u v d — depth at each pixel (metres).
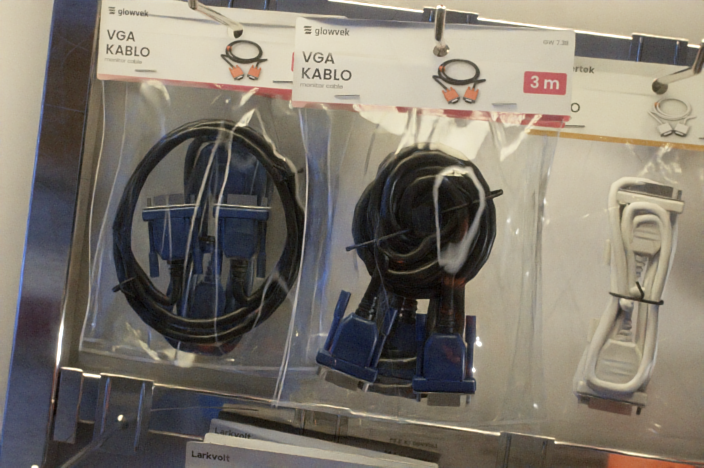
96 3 1.050
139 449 1.067
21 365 1.063
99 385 1.067
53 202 1.057
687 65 1.035
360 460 1.006
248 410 1.063
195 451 0.992
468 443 1.054
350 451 1.040
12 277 1.091
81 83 1.053
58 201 1.057
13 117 1.087
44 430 1.064
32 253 1.059
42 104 1.055
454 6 1.065
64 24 1.052
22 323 1.062
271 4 1.049
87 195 1.079
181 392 1.065
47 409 1.063
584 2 1.059
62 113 1.054
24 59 1.085
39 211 1.058
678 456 1.067
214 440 1.018
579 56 1.039
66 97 1.054
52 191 1.057
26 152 1.087
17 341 1.062
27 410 1.064
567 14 1.060
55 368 1.062
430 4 1.066
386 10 1.046
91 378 1.068
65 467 0.912
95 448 0.983
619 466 1.048
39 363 1.062
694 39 1.056
